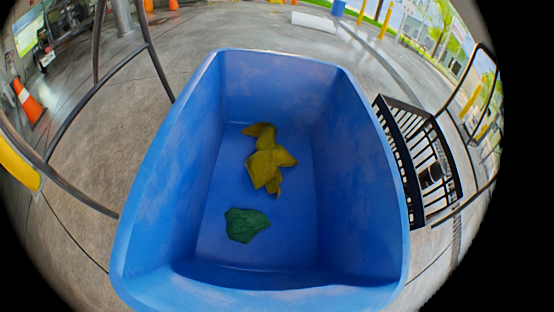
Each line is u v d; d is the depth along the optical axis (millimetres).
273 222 348
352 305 55
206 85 328
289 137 537
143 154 464
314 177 434
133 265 91
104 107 608
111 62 967
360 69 996
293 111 499
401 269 56
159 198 172
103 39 1641
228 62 403
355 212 215
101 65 953
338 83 378
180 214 231
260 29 1395
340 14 3153
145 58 955
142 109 607
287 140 528
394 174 157
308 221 346
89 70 918
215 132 441
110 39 1535
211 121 393
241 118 557
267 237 321
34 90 831
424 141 526
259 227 316
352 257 164
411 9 1611
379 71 1048
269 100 480
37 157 87
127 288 59
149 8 2983
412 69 1424
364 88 809
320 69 376
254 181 384
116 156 443
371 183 200
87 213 275
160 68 467
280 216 359
